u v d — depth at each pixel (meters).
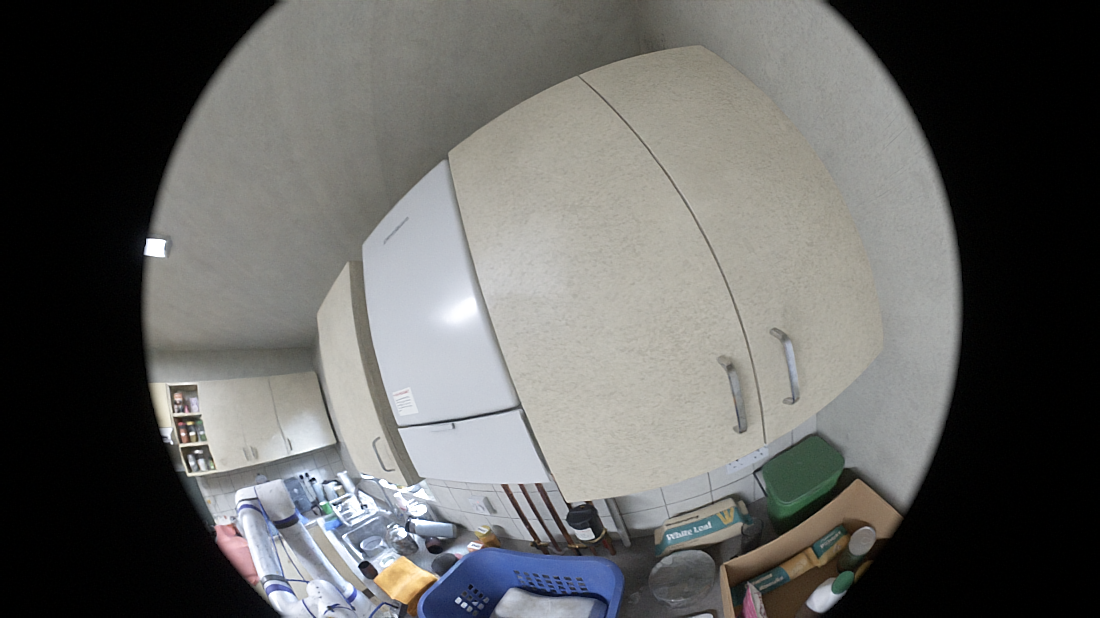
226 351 0.581
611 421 0.272
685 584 0.204
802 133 0.171
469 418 0.414
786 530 0.179
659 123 0.255
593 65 0.493
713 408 0.227
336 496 0.903
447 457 0.397
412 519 0.661
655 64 0.249
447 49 0.315
